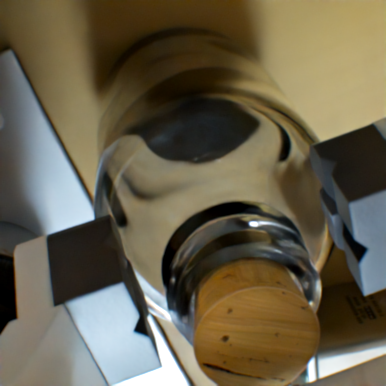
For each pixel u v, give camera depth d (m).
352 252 0.108
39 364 0.093
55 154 0.184
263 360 0.094
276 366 0.094
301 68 0.185
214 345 0.092
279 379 0.095
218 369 0.094
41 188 0.187
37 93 0.181
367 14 0.181
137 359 0.108
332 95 0.188
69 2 0.174
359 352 0.182
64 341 0.099
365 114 0.190
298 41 0.182
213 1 0.177
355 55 0.184
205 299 0.094
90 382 0.105
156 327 0.205
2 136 0.181
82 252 0.106
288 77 0.185
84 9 0.174
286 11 0.179
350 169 0.104
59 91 0.181
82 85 0.181
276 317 0.091
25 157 0.184
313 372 0.183
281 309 0.091
